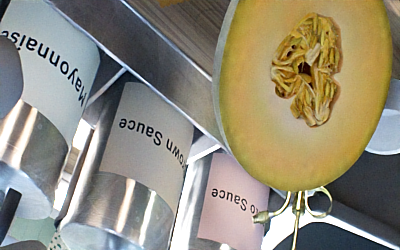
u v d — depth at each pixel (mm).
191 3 425
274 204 567
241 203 495
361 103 357
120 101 456
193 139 533
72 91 403
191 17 437
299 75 339
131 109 448
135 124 441
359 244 999
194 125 502
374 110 361
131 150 429
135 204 411
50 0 390
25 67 376
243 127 328
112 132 440
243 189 502
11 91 135
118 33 428
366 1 344
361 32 347
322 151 352
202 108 474
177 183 455
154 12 446
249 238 489
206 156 524
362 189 756
